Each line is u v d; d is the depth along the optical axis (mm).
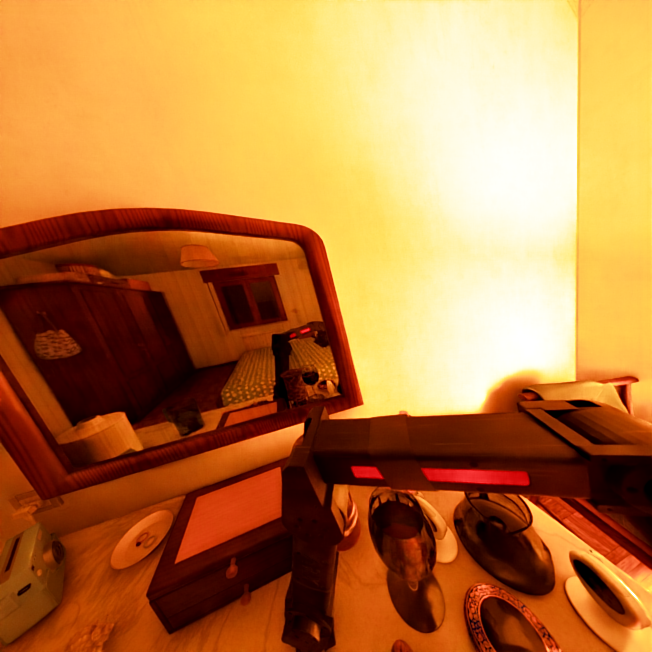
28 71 363
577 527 817
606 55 632
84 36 375
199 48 420
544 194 726
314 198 522
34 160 381
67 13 366
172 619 287
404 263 617
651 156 614
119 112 402
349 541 359
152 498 521
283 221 510
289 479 158
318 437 185
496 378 796
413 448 150
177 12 404
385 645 256
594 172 717
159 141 425
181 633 291
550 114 683
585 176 738
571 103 700
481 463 134
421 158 583
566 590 274
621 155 659
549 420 145
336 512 163
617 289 747
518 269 744
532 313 797
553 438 134
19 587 317
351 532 360
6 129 366
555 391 684
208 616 304
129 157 416
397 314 636
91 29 376
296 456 163
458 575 306
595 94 670
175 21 405
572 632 245
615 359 803
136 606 326
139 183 426
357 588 309
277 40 454
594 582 242
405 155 570
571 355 902
